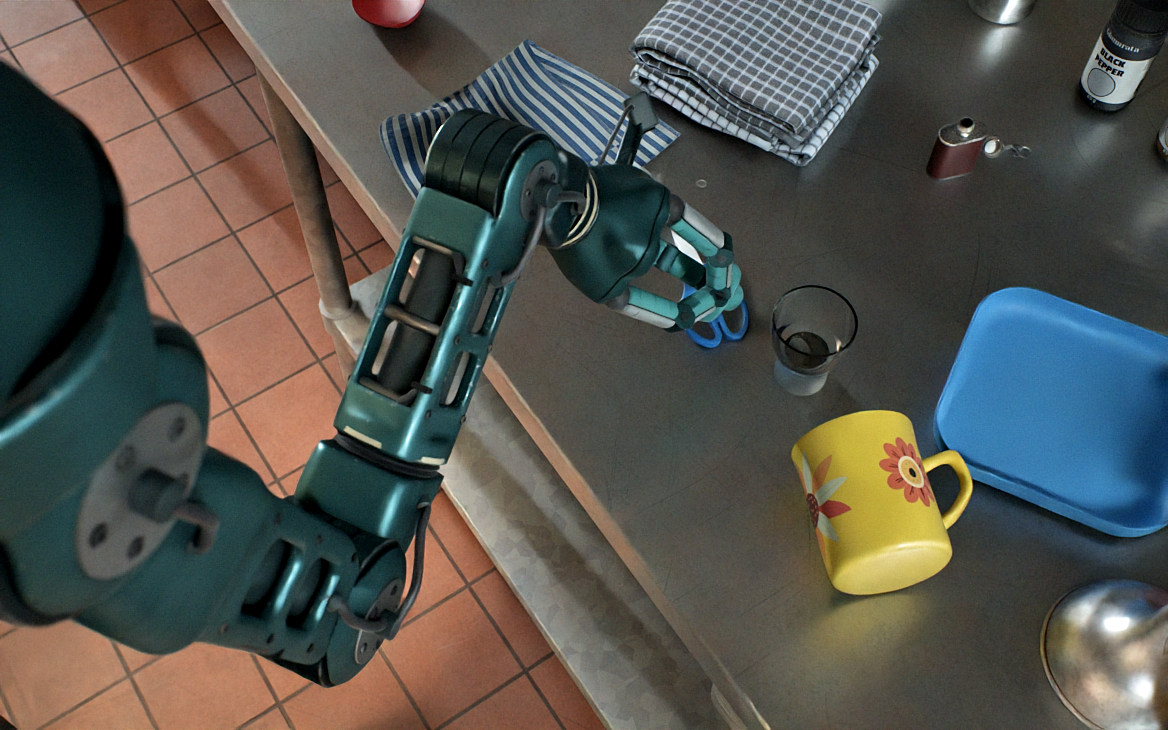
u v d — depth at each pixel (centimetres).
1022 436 98.2
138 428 40.9
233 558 54.0
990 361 101.6
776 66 109.6
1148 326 103.6
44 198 33.2
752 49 110.1
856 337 103.0
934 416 97.0
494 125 75.8
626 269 85.9
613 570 162.7
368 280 185.7
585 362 101.8
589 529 165.6
